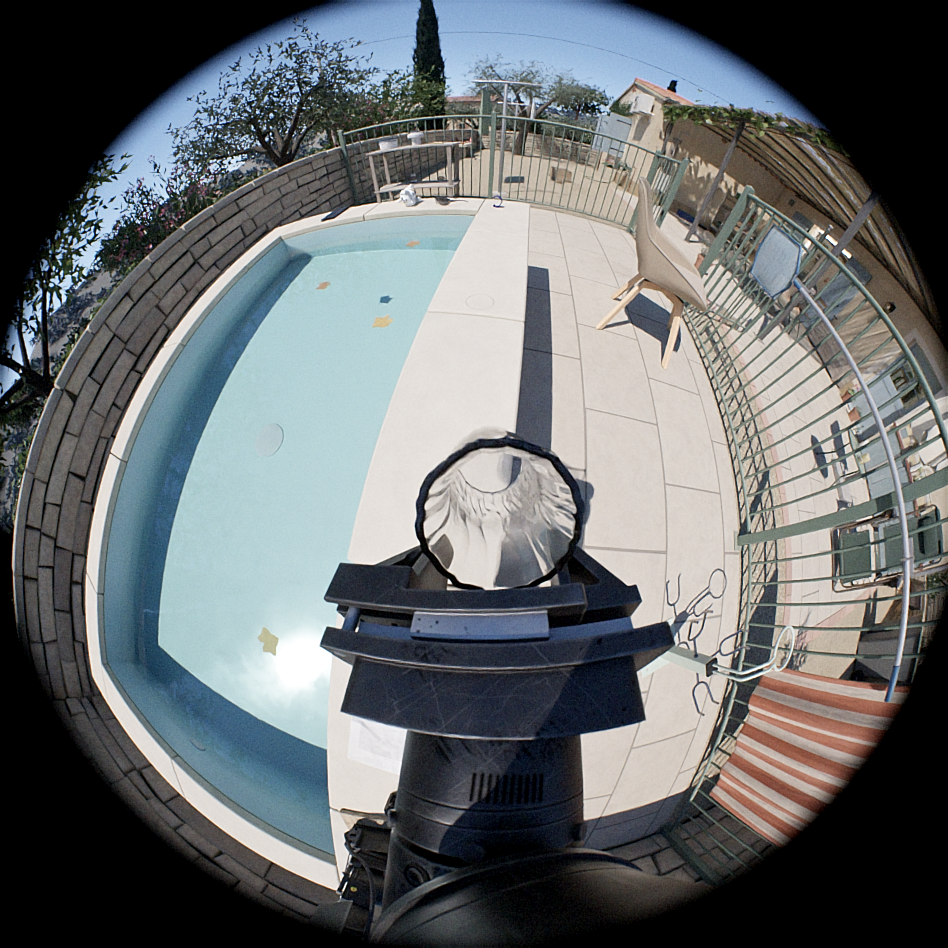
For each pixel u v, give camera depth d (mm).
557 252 1629
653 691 671
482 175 2904
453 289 606
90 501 402
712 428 1090
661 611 793
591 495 957
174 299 749
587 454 1016
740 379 1262
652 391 1147
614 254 1719
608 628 61
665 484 978
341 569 85
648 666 711
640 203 607
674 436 1060
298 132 1826
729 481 986
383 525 398
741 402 1183
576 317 1316
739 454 952
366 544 387
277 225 1306
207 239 761
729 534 892
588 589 90
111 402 512
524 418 1063
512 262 670
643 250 776
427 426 459
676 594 813
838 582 686
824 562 771
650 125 1628
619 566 862
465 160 3906
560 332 1259
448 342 531
